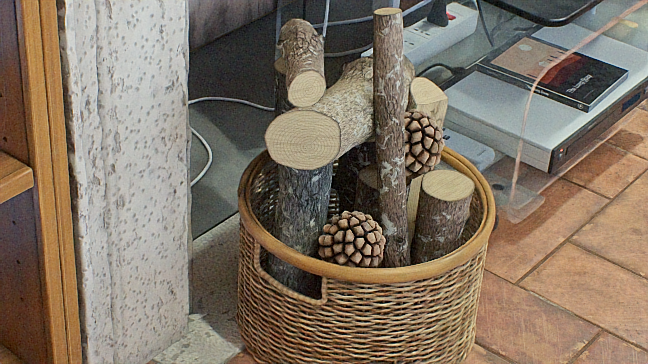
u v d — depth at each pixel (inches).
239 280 63.27
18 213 50.81
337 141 54.58
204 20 88.01
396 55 55.55
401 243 58.66
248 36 90.27
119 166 54.74
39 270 52.10
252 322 61.84
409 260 59.39
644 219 74.32
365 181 60.21
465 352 63.37
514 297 67.80
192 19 86.95
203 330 64.32
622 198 76.00
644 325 66.44
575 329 65.90
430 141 58.59
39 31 45.85
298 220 58.57
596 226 73.52
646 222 74.09
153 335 61.72
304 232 58.84
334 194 74.74
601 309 67.34
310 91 53.63
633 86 77.03
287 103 60.28
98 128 52.46
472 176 63.13
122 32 51.60
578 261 70.68
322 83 53.77
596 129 74.14
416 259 60.25
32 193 49.96
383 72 55.81
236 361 62.64
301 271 59.95
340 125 54.33
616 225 73.70
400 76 56.02
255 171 62.56
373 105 57.04
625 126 82.79
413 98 61.79
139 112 54.38
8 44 46.30
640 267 70.53
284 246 57.39
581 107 74.16
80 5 48.80
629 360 64.14
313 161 54.78
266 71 86.29
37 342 54.24
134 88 53.55
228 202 73.55
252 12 91.93
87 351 55.77
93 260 55.36
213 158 77.24
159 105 55.29
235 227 71.60
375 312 57.79
